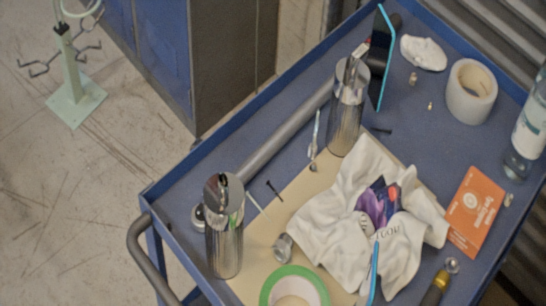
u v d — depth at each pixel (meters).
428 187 1.004
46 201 1.950
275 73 2.364
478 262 0.925
